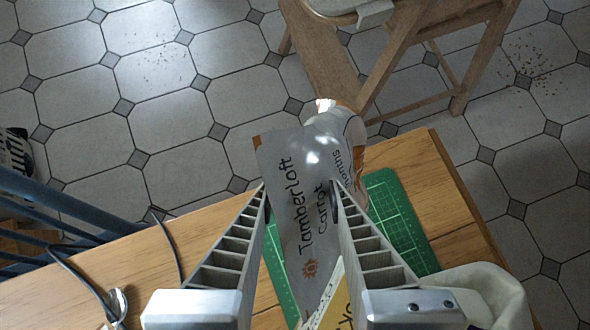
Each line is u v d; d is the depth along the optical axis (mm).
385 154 495
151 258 446
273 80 1360
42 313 424
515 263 1193
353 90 973
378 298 93
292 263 181
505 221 1232
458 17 787
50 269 438
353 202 162
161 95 1330
